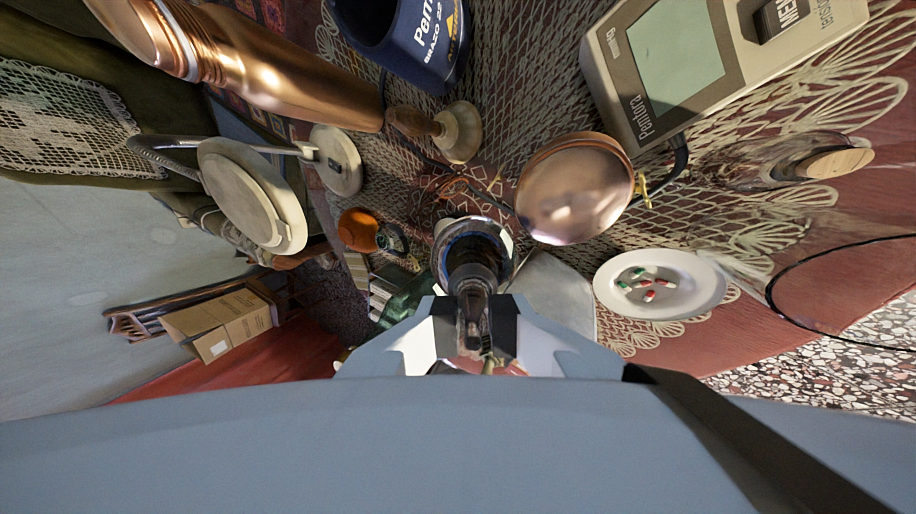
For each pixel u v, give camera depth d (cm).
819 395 91.5
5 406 160.6
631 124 21.3
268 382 220.6
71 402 180.0
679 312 29.3
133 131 99.7
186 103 103.0
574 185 9.9
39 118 90.4
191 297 173.4
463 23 25.8
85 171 99.8
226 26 22.4
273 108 26.2
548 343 5.5
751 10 18.8
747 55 19.3
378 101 35.9
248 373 220.3
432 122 25.2
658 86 20.3
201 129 109.0
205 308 171.1
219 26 22.3
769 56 19.2
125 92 94.4
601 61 20.6
